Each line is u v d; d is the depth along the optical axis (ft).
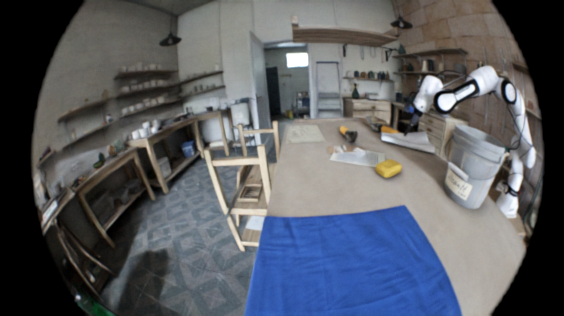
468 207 0.746
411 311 0.342
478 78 0.790
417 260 0.603
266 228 1.032
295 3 6.990
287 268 0.752
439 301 0.295
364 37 2.121
